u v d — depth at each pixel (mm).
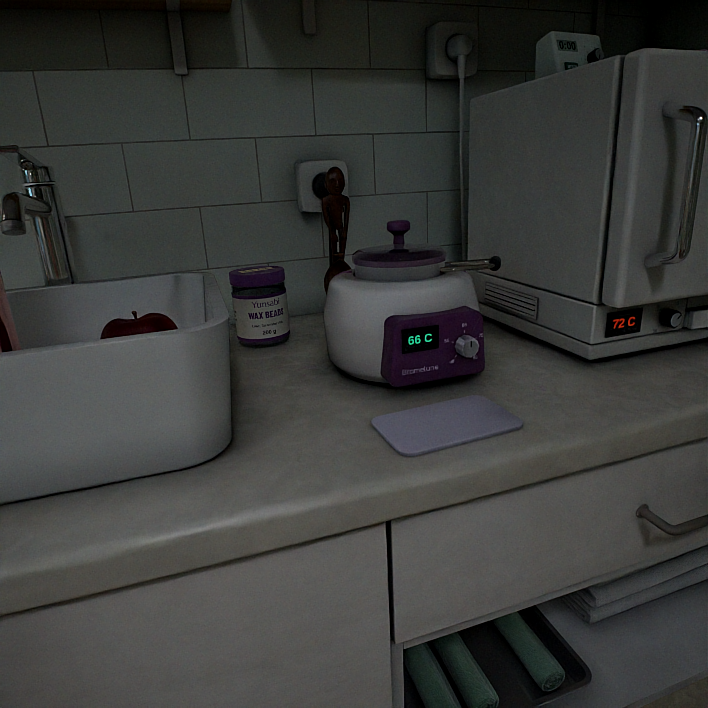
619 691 731
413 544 440
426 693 708
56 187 653
